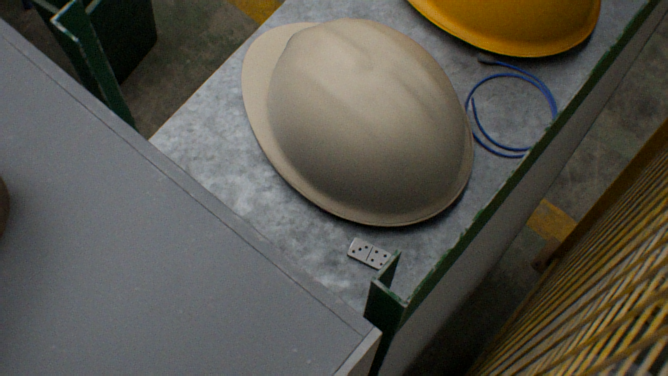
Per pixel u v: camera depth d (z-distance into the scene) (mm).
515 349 1500
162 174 722
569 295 1205
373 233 1082
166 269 695
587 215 2143
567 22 1114
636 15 798
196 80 2752
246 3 2846
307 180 1072
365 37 1008
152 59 2777
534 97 1145
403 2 1192
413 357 1823
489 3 1094
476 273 1628
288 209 1092
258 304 685
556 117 762
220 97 1143
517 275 2543
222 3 2846
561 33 1131
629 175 1868
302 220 1087
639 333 2483
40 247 700
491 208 795
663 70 2772
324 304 686
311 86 998
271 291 689
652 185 1283
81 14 824
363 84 979
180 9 2839
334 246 1076
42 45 2795
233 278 692
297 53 1029
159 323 680
